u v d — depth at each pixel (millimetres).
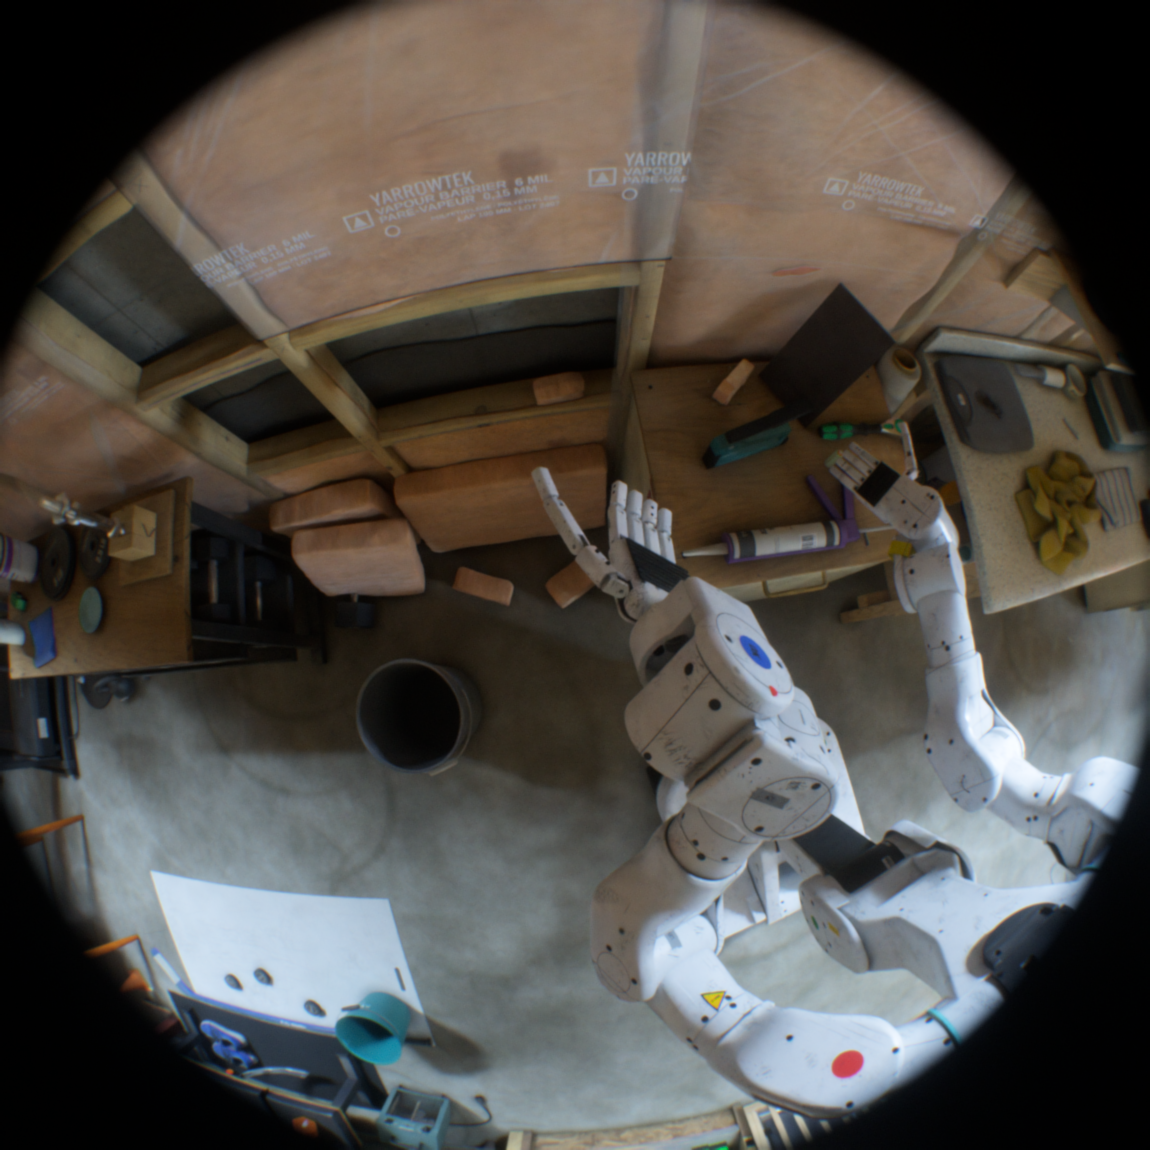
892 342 751
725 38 326
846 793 1277
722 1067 327
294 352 789
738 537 917
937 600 612
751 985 1525
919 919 458
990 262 644
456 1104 1455
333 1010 1543
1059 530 840
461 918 1613
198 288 675
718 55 354
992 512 902
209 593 1264
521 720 1712
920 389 1045
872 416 992
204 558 1254
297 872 1647
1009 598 873
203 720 1742
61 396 647
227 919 1609
